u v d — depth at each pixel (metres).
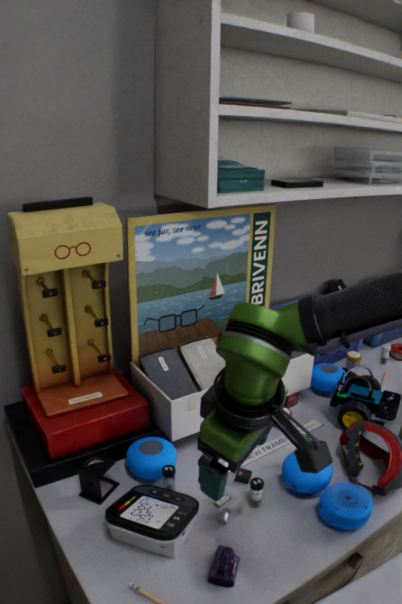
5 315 0.842
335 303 0.340
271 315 0.360
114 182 0.882
